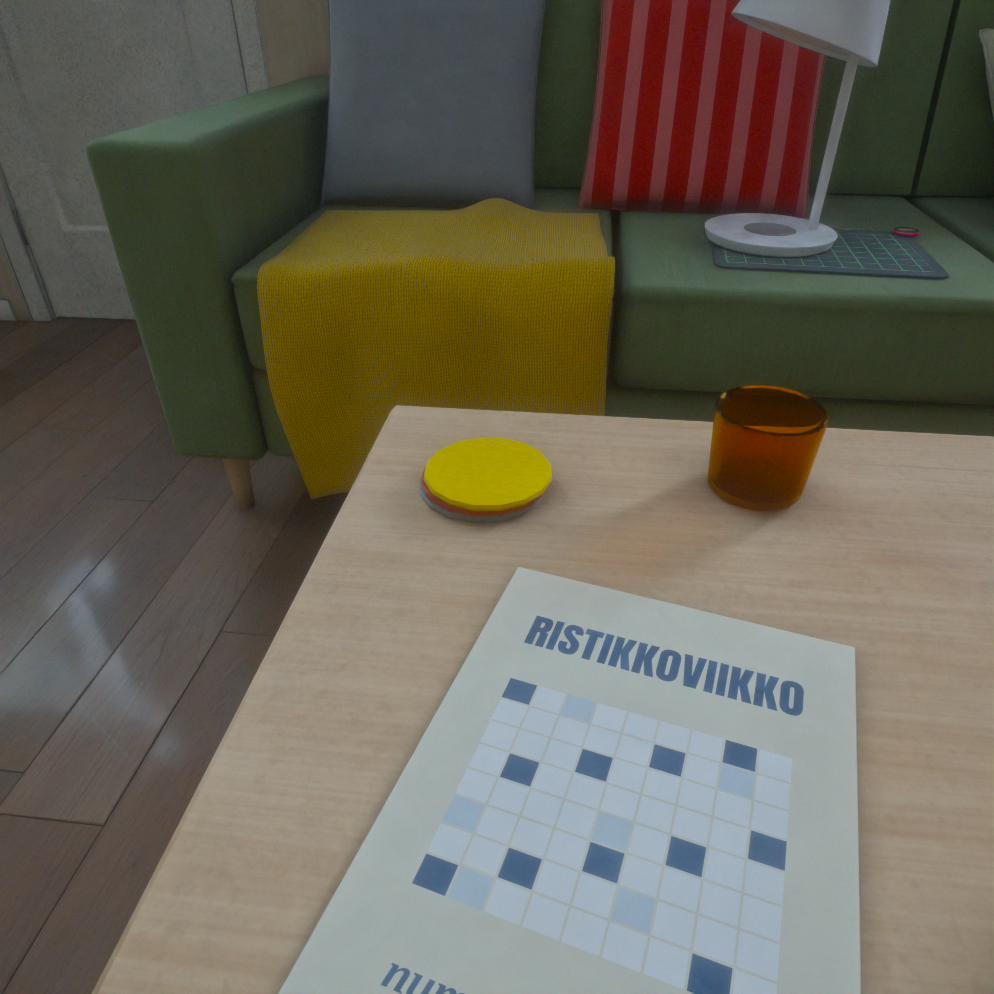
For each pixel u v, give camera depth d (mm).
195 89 1693
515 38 1211
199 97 1702
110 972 279
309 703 384
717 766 347
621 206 1263
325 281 968
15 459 1449
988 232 1146
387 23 1219
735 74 1172
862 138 1306
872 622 431
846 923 289
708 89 1180
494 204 1202
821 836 318
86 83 1706
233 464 1246
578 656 405
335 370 1036
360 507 529
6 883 761
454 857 311
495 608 436
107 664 1007
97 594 1124
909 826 326
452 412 646
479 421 633
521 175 1247
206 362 1083
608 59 1215
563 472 566
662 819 325
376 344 997
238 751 360
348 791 342
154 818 820
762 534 501
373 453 590
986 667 402
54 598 1117
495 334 970
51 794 845
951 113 1279
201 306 1033
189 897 302
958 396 976
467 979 273
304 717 377
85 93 1719
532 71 1238
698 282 958
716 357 978
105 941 714
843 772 344
